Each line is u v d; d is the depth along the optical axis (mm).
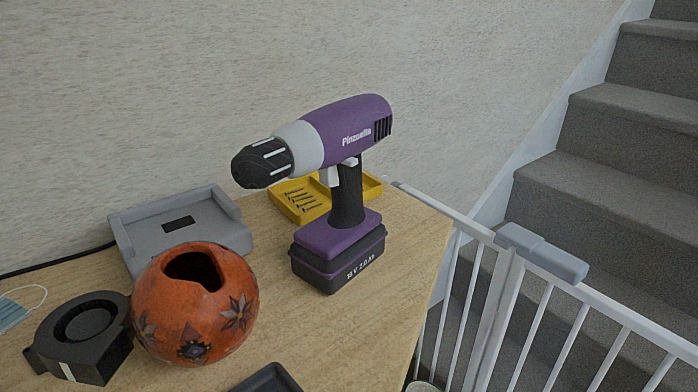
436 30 789
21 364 379
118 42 463
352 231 464
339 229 467
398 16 713
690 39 1150
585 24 1175
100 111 481
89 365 343
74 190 499
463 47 863
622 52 1320
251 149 331
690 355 471
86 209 518
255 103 608
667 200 1065
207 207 550
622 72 1339
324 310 445
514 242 616
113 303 414
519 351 1115
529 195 1231
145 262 447
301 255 460
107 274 494
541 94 1183
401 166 902
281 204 611
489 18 878
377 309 447
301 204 626
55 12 415
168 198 538
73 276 490
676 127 1051
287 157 345
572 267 560
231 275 350
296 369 379
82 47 443
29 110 436
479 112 1011
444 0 768
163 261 350
